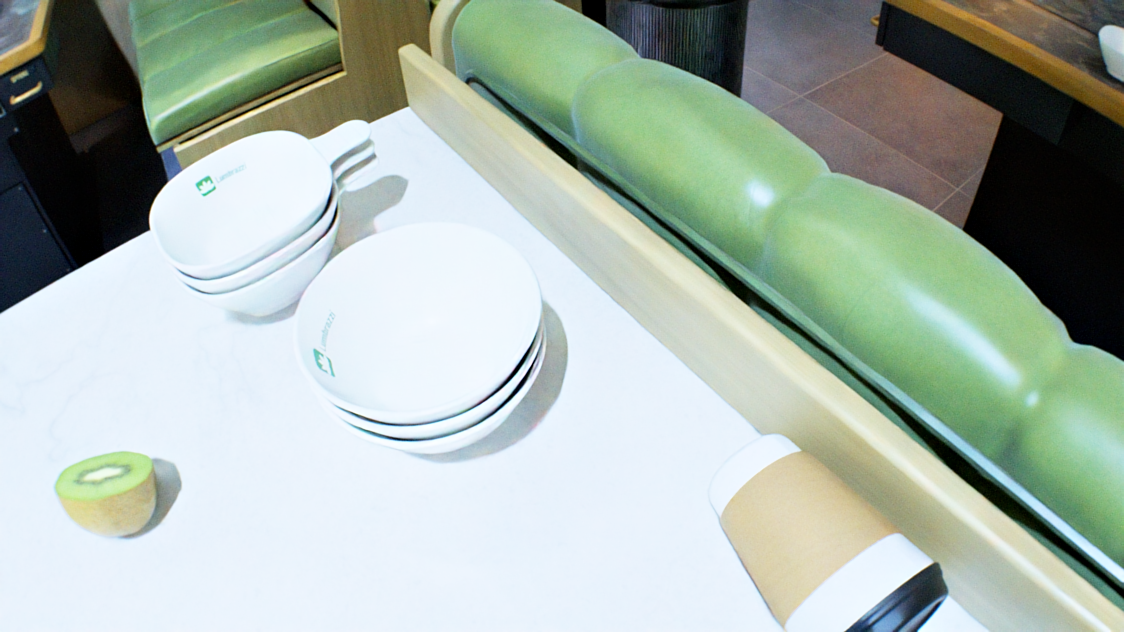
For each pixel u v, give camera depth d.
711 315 0.327
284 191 0.426
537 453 0.335
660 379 0.367
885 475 0.268
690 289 0.335
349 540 0.295
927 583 0.217
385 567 0.286
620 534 0.302
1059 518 0.256
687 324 0.349
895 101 2.149
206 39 1.692
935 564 0.226
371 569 0.285
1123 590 0.234
